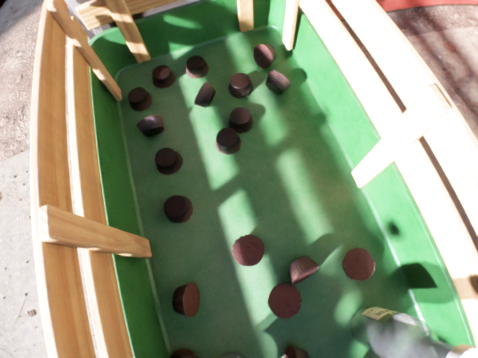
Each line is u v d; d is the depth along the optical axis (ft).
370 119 1.279
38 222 0.690
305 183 1.515
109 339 0.812
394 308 1.275
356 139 1.422
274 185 1.520
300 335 1.263
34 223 0.690
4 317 2.033
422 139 2.394
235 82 1.676
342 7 1.075
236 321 1.299
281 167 1.554
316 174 1.529
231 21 1.806
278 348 1.248
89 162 1.088
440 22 2.903
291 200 1.486
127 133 1.683
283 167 1.554
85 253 0.886
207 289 1.355
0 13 3.626
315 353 1.231
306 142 1.599
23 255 2.216
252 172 1.553
